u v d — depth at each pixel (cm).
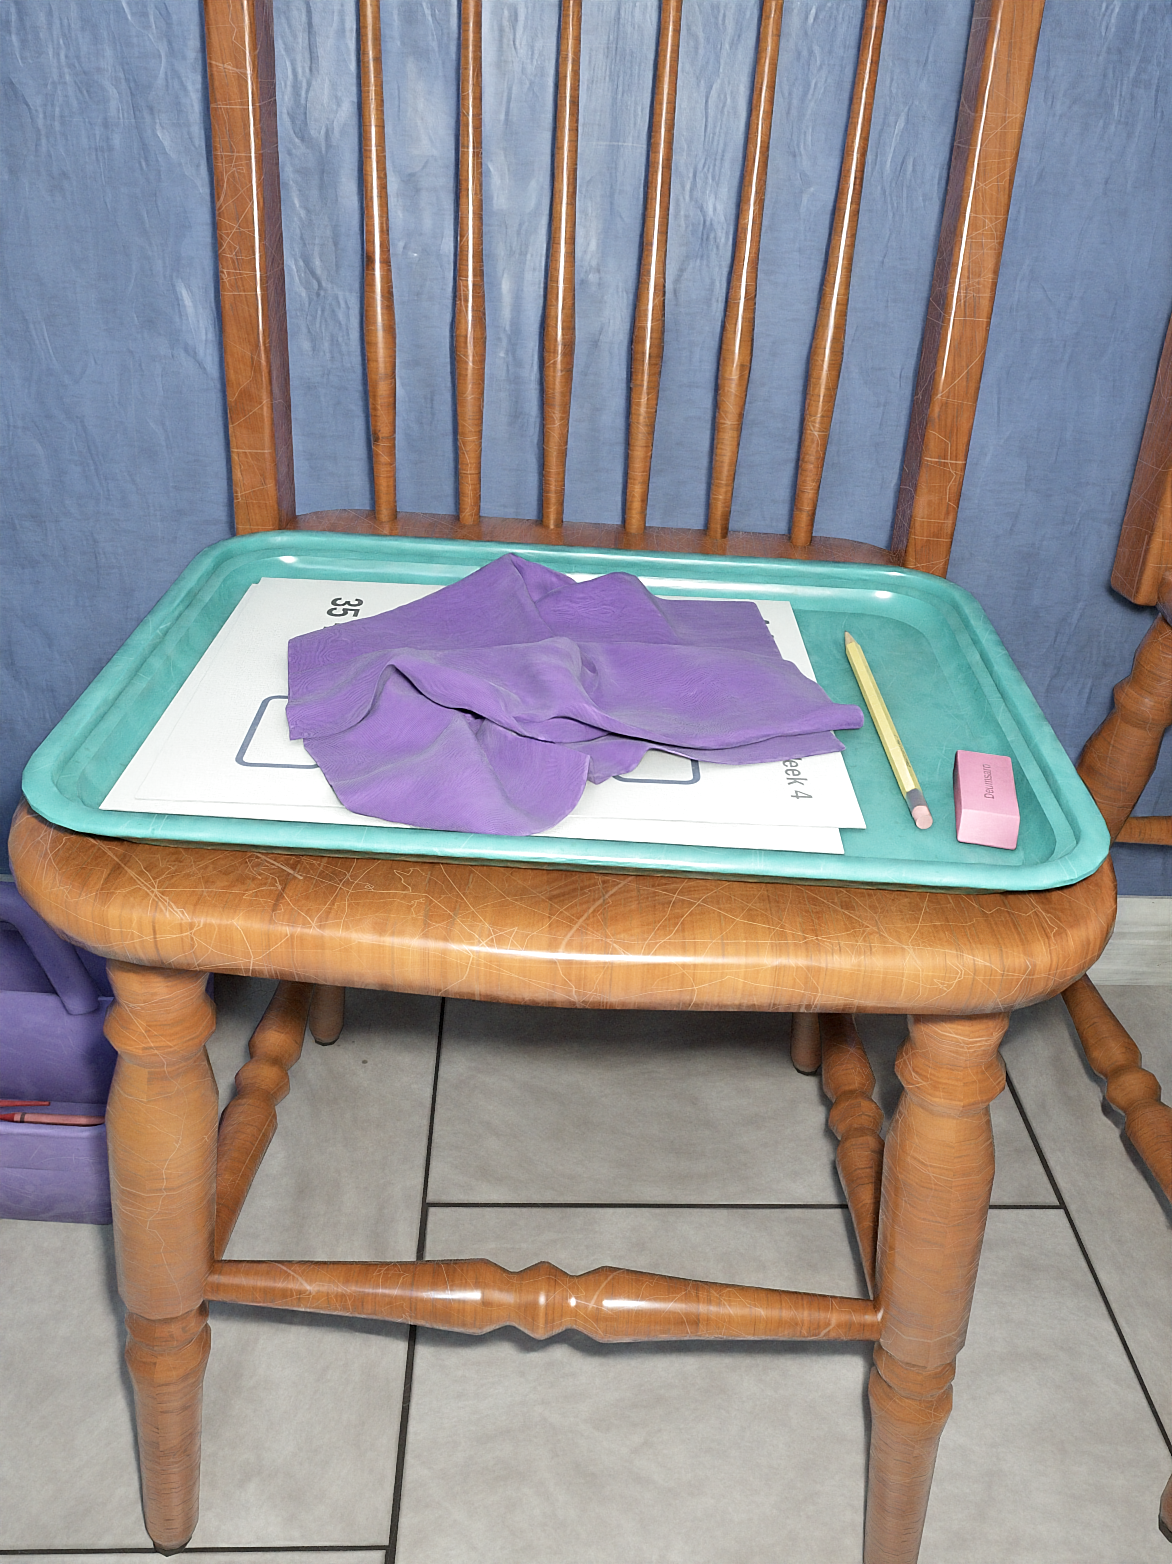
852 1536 70.1
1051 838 47.0
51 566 89.5
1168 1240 88.5
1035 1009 108.9
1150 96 76.3
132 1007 50.1
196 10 72.2
